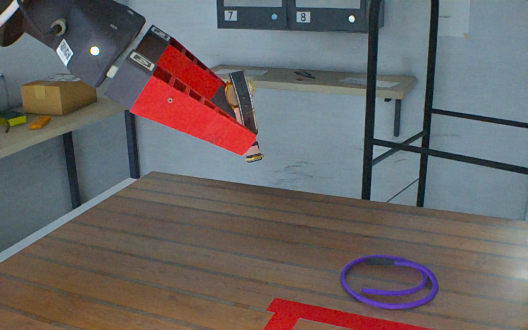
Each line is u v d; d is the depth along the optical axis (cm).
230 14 223.0
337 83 218.8
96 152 269.3
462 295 77.6
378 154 248.8
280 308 75.8
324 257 89.2
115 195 114.9
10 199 222.1
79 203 254.8
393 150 184.8
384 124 243.3
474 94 223.7
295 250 91.6
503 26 210.8
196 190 116.9
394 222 100.8
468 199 238.5
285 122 262.1
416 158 242.3
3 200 218.7
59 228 100.3
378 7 155.7
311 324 72.3
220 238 96.1
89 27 38.9
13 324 72.3
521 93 216.0
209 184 120.1
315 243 93.8
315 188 266.8
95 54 39.0
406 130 240.2
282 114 261.4
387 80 224.0
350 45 238.2
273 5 215.6
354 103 245.8
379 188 253.7
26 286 81.4
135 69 38.8
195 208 108.2
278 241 94.7
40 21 41.4
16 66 216.1
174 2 265.2
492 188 232.8
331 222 101.3
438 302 76.1
